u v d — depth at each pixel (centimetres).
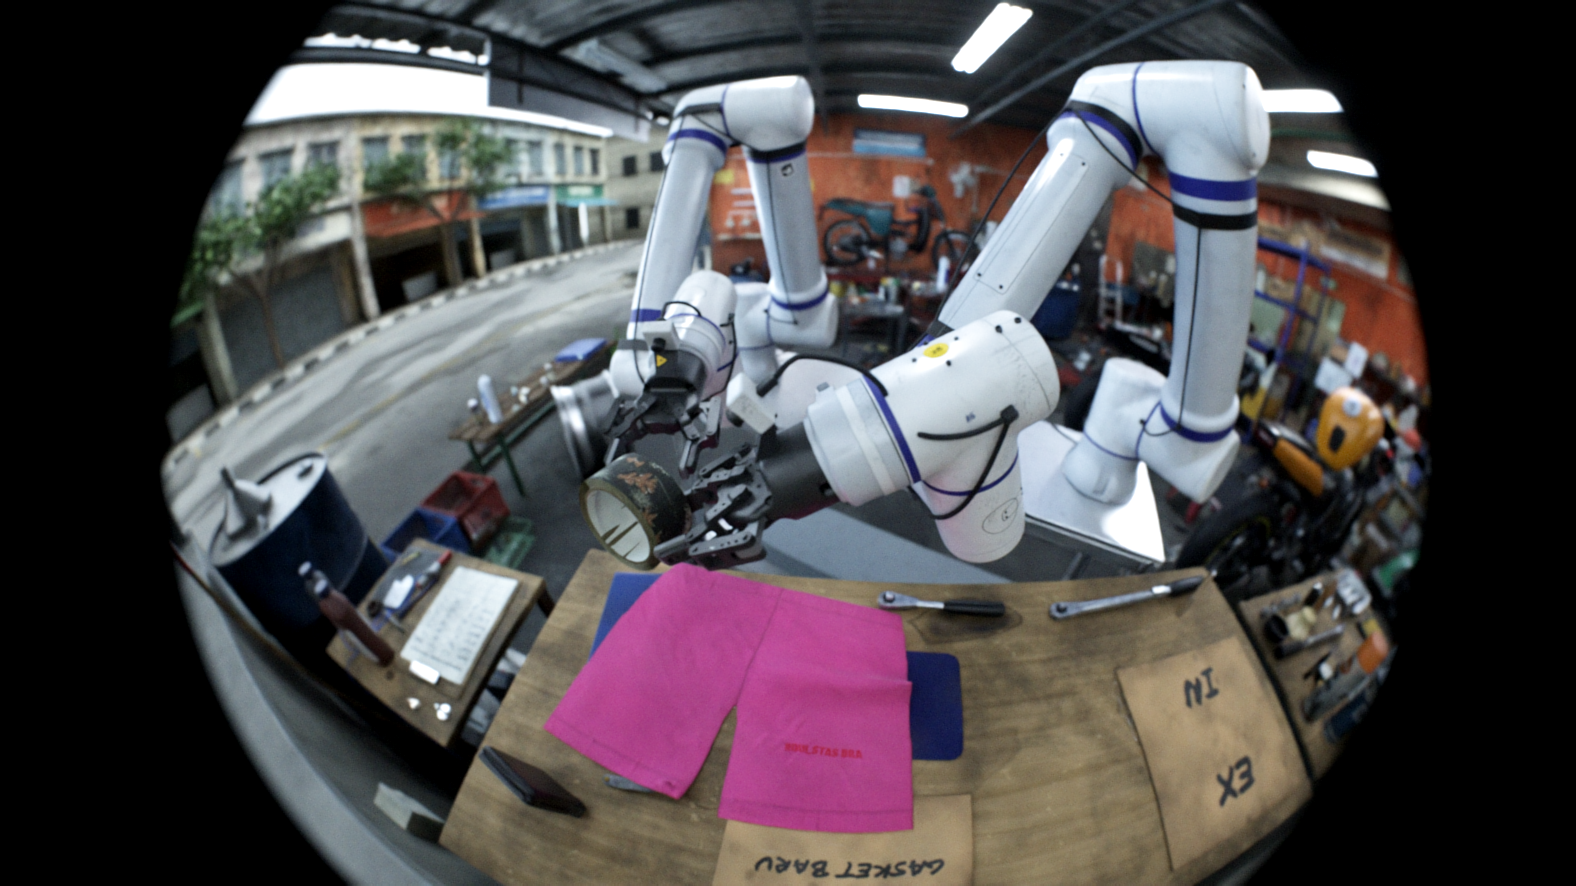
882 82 344.2
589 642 50.2
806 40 181.7
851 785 34.7
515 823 25.5
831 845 28.6
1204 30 73.0
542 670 44.9
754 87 58.7
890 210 388.3
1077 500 74.5
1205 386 42.1
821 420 30.3
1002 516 34.6
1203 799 20.5
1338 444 70.9
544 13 127.1
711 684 46.3
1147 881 15.1
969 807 30.7
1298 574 114.2
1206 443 46.4
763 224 86.0
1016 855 24.5
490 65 126.0
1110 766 30.6
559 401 183.2
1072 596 55.9
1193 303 35.4
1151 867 16.5
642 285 63.8
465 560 78.1
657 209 61.7
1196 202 28.1
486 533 165.2
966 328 29.7
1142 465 84.9
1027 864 23.1
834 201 388.4
